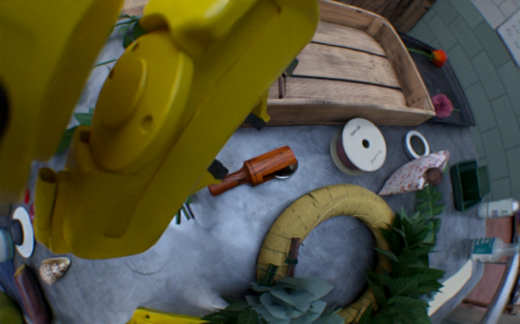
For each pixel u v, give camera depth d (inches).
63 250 2.72
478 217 14.50
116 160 2.39
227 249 10.61
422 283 7.60
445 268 12.32
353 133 11.51
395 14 49.60
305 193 12.00
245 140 12.22
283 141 12.56
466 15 27.67
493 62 25.18
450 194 14.18
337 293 10.78
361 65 15.10
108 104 2.54
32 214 7.05
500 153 29.55
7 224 7.07
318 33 15.25
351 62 14.95
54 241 2.42
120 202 3.13
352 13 14.48
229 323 6.89
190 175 4.29
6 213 6.89
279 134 12.64
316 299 7.20
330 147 12.90
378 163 11.33
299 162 12.40
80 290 8.07
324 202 10.11
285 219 9.94
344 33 15.92
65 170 2.58
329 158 12.78
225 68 3.16
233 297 9.96
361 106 10.73
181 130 3.34
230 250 10.62
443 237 12.98
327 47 14.90
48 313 6.05
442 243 12.82
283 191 11.84
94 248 2.94
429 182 8.97
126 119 2.33
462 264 12.76
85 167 2.28
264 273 9.09
